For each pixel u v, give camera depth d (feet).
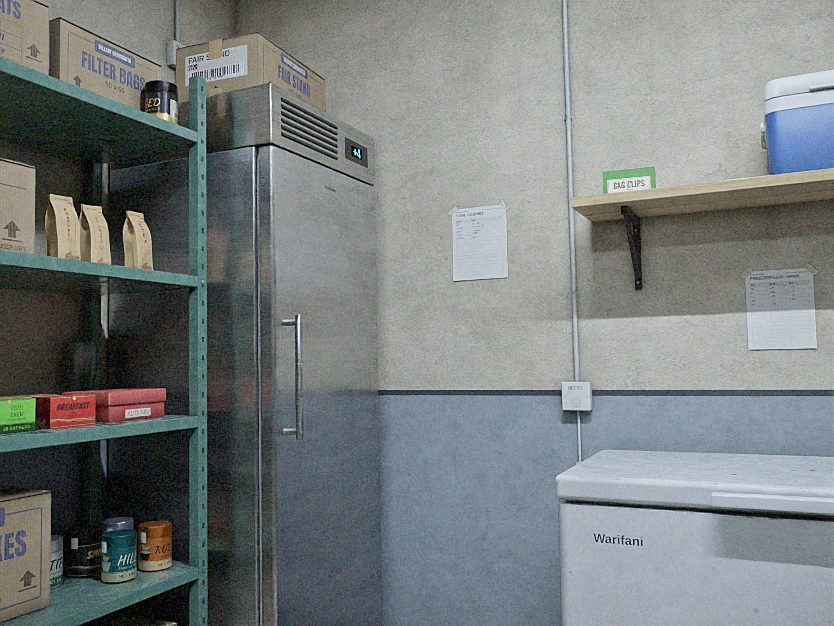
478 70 8.219
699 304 7.127
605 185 6.937
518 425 7.833
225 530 6.839
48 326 7.007
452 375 8.181
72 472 7.171
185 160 7.255
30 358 6.822
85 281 6.104
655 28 7.424
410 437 8.361
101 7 7.742
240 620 6.720
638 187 6.836
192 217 6.777
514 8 8.072
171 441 7.164
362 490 8.009
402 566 8.329
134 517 7.320
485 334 8.039
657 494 5.325
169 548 6.559
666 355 7.234
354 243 8.090
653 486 5.339
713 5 7.200
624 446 7.361
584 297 7.601
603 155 7.586
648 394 7.286
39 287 6.492
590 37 7.700
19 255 5.128
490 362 8.000
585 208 6.872
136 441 7.356
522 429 7.812
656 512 5.335
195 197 6.773
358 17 8.916
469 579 7.985
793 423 6.737
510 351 7.910
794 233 6.807
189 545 6.615
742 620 5.065
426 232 8.397
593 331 7.546
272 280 6.754
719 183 6.271
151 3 8.385
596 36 7.674
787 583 4.960
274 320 6.737
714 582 5.150
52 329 7.044
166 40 8.572
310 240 7.314
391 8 8.728
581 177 7.672
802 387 6.721
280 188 6.900
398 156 8.596
